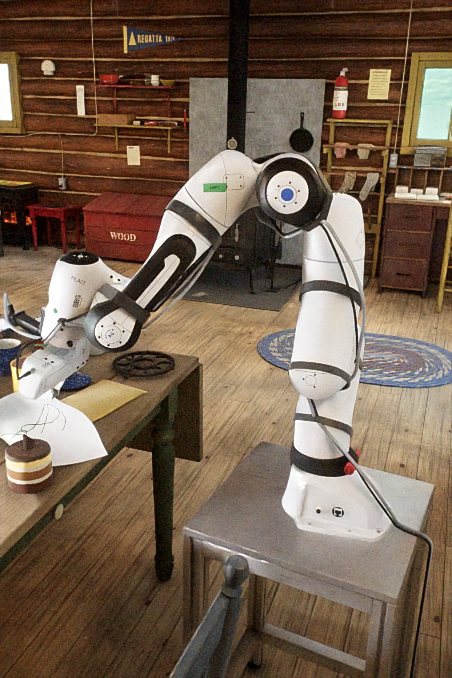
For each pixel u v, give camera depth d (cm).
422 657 186.7
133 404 164.5
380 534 126.6
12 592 207.2
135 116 605.7
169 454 196.4
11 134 661.4
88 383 173.3
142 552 226.2
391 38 522.4
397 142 541.5
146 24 579.7
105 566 219.2
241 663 166.2
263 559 122.1
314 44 539.1
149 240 595.1
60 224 674.3
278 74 556.3
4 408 143.7
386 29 518.0
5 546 114.4
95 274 121.7
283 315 475.3
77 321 124.6
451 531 241.2
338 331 115.9
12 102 644.5
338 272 114.4
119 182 638.2
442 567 222.6
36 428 142.8
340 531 127.1
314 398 116.9
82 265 119.5
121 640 189.9
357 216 113.2
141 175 628.8
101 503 252.7
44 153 657.3
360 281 117.3
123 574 215.8
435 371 380.7
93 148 634.9
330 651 170.2
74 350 133.4
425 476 275.9
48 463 128.1
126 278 126.7
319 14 534.6
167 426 193.3
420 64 514.7
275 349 408.4
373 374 374.7
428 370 382.5
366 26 521.6
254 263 516.2
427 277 527.3
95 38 603.8
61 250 655.5
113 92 610.5
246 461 152.3
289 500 133.5
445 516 249.8
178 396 203.9
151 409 167.0
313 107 549.7
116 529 237.8
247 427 313.1
